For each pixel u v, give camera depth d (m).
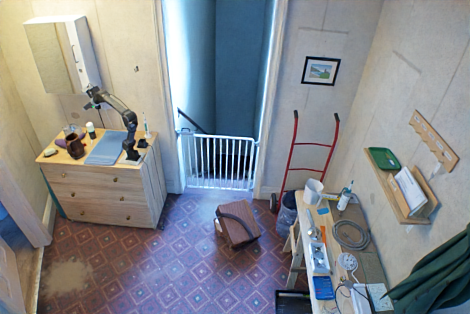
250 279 2.230
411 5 1.372
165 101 2.226
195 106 4.010
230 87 6.665
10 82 2.094
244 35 5.866
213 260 2.348
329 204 1.870
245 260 2.364
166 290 2.114
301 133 2.394
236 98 6.848
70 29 1.723
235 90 6.710
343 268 1.490
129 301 2.019
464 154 0.995
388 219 1.540
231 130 7.473
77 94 2.044
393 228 1.478
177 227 2.597
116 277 2.163
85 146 2.195
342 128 2.342
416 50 1.339
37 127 2.468
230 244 2.369
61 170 2.087
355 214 1.806
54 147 2.163
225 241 2.504
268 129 2.354
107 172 2.075
